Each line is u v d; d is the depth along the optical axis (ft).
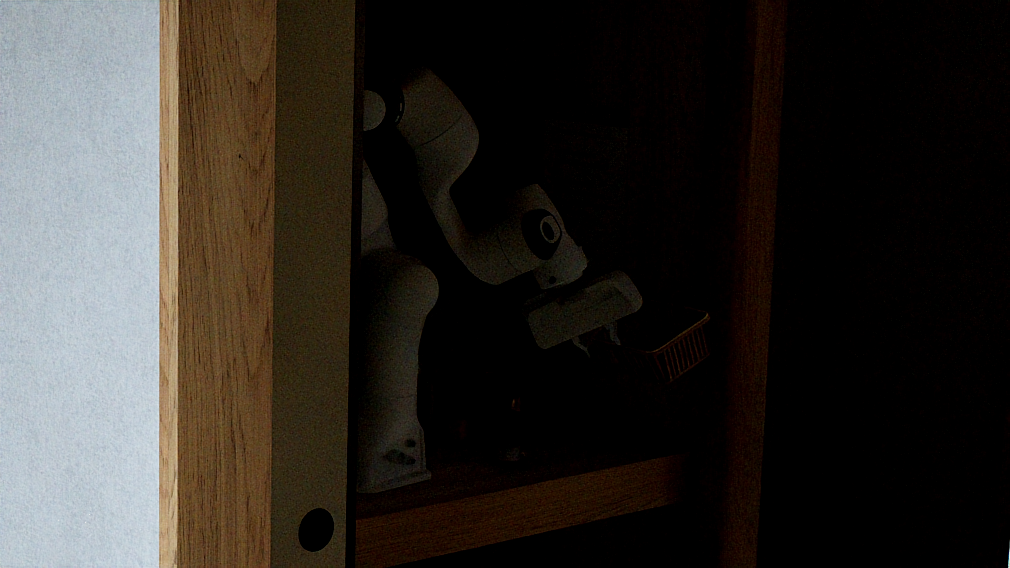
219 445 6.803
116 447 7.048
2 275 7.549
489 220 14.123
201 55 6.533
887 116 14.943
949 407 14.777
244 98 6.640
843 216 15.340
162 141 6.605
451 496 11.950
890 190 14.987
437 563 14.924
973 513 14.708
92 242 7.036
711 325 12.545
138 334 6.867
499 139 13.964
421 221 14.682
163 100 6.577
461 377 14.098
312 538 11.120
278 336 10.764
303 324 10.834
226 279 6.714
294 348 10.829
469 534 11.981
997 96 14.215
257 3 6.609
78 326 7.164
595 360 13.459
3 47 7.377
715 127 12.364
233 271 6.724
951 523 14.863
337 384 11.010
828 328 15.553
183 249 6.612
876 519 15.381
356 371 11.057
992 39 14.201
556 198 13.587
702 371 12.640
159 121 6.608
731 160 12.292
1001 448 14.473
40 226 7.299
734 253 12.354
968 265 14.534
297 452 10.945
